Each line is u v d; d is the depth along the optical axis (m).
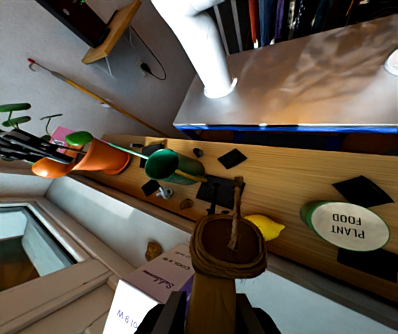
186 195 0.389
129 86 0.831
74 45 0.593
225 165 0.365
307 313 0.155
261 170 0.329
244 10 1.817
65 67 0.588
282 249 0.264
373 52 0.317
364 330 0.137
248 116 0.395
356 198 0.243
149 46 0.871
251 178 0.332
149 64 0.902
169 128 1.213
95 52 0.570
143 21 0.802
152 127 0.985
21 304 0.165
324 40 0.377
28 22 0.484
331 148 0.895
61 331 0.158
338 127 0.307
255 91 0.414
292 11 0.583
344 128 0.307
